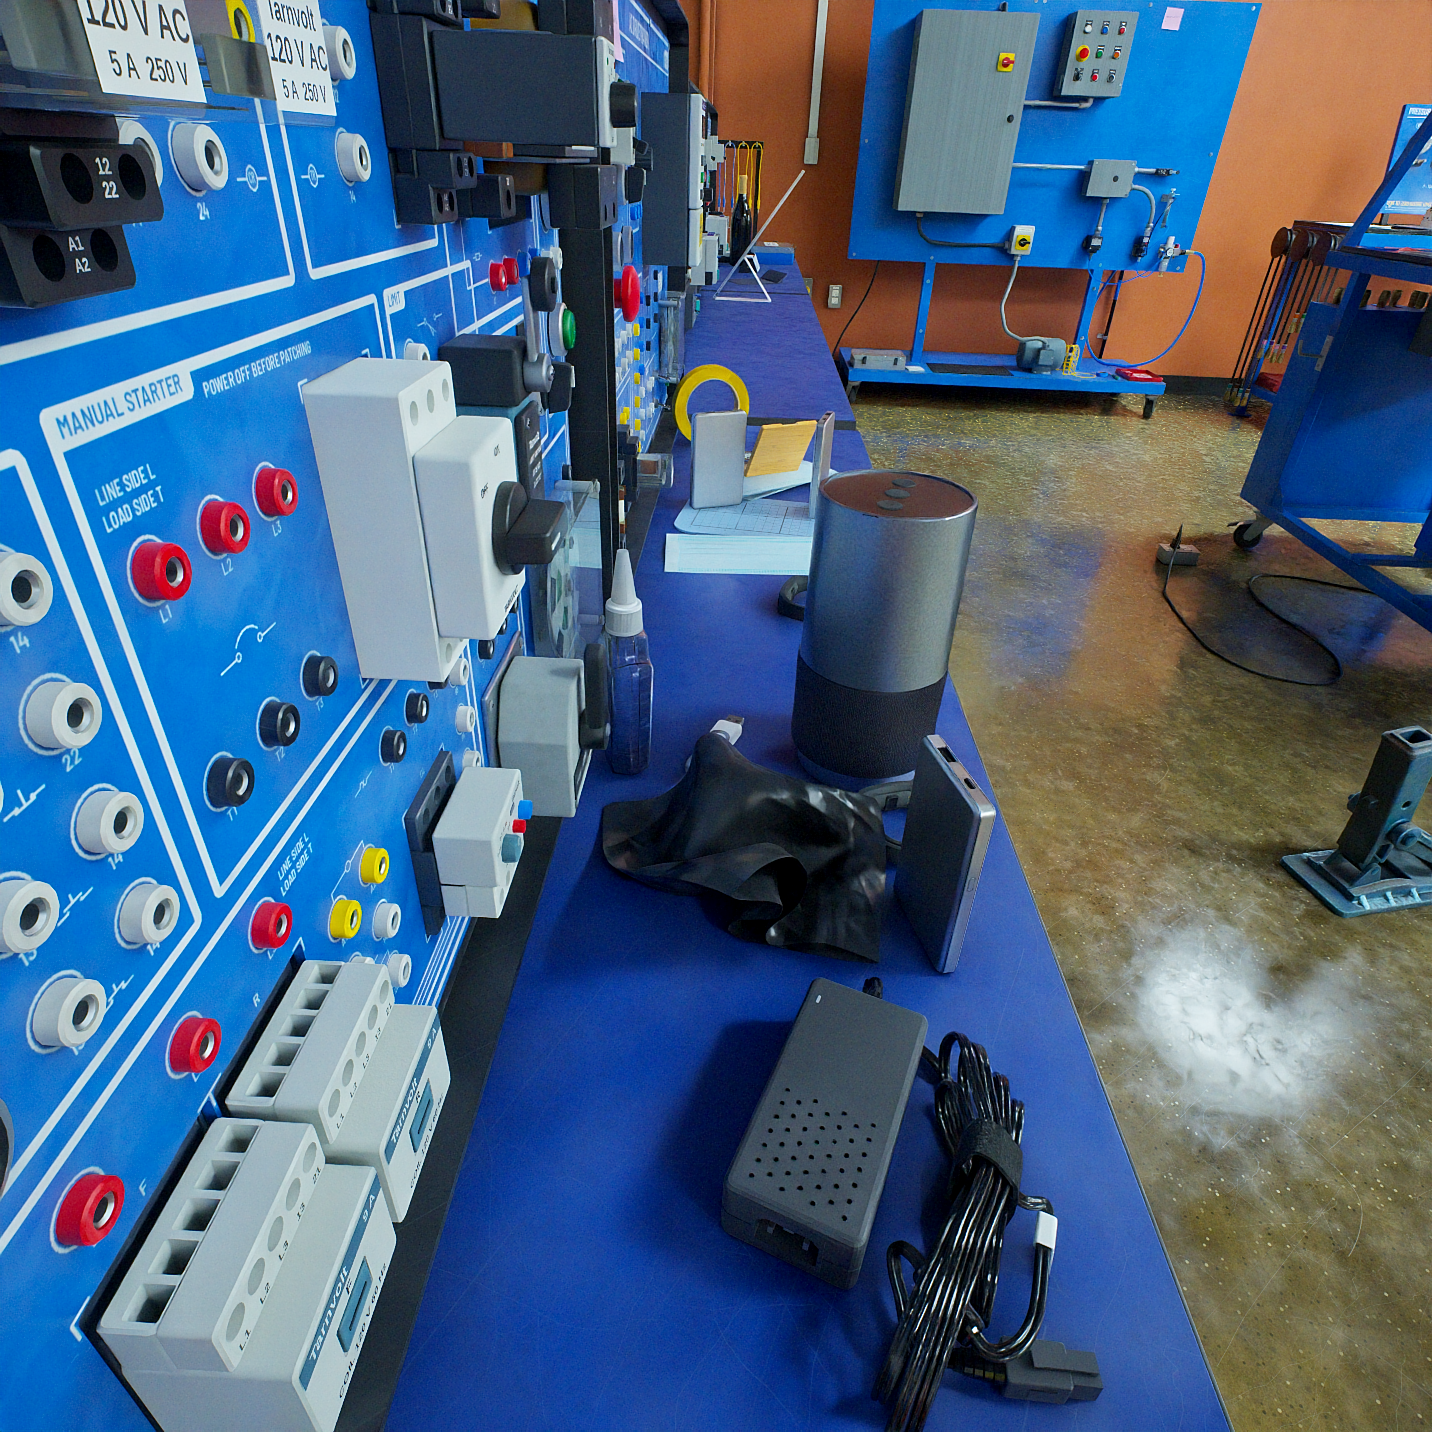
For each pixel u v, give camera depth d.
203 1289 0.178
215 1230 0.187
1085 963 1.441
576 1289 0.322
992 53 3.884
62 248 0.134
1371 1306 1.019
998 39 3.857
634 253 0.873
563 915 0.478
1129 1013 1.358
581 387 0.591
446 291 0.339
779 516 1.016
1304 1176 1.148
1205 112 4.132
